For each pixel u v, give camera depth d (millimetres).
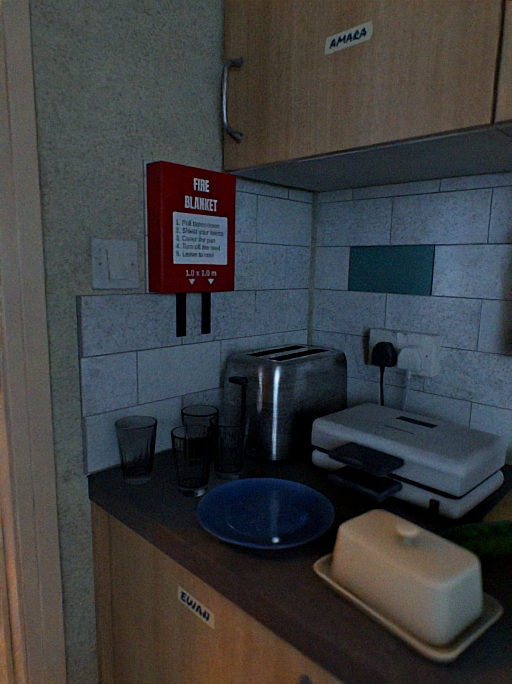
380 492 694
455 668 444
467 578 480
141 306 862
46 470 765
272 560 601
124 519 742
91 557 866
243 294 1040
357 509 732
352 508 735
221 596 644
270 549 624
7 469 741
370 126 709
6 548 788
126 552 817
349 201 1096
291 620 509
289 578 567
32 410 737
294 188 1123
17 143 672
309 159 813
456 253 942
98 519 843
